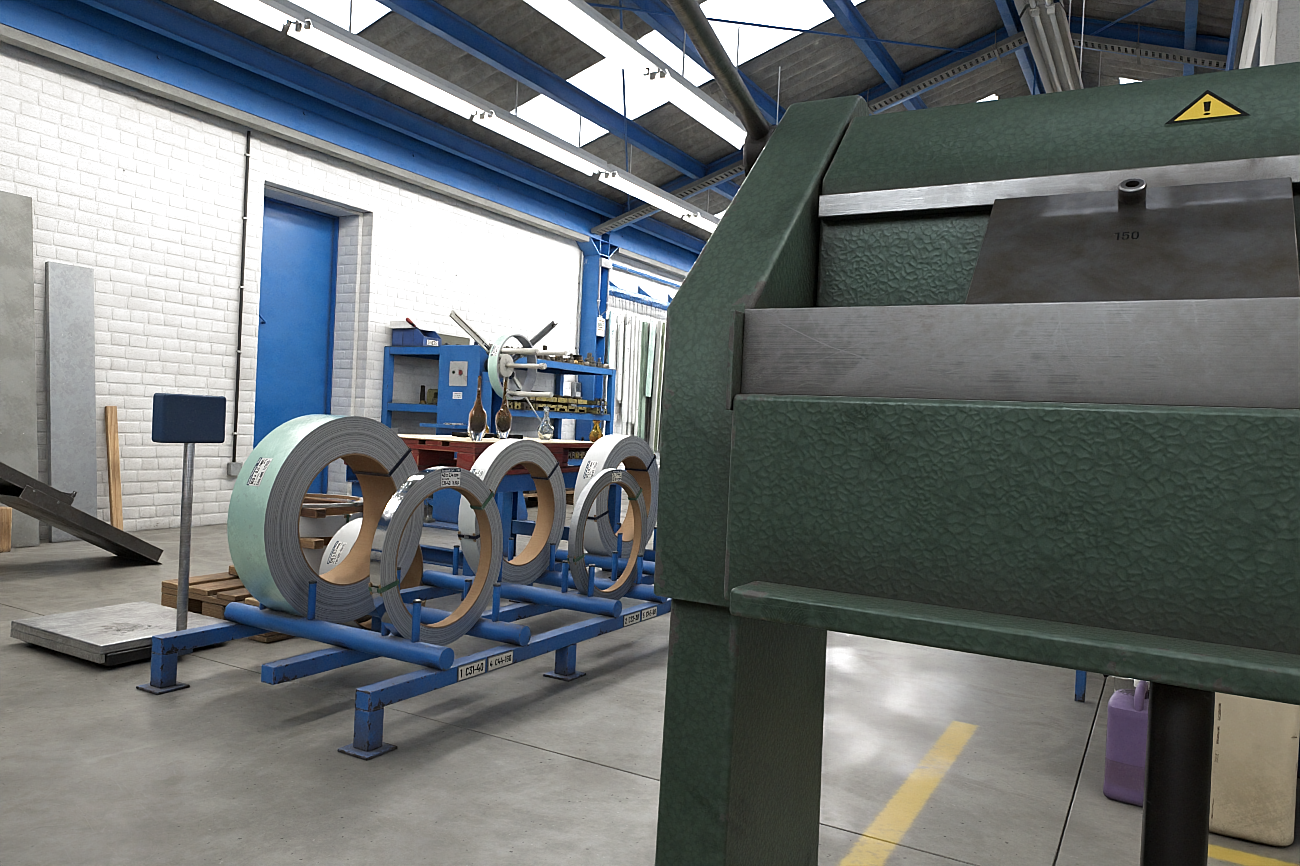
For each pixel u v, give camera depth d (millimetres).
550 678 2936
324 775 2078
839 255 645
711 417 573
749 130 753
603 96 7717
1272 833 1930
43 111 5164
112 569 4433
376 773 2103
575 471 4675
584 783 2103
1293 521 397
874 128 680
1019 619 441
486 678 2902
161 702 2525
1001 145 607
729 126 6755
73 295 5297
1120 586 429
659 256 10911
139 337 5701
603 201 9413
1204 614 413
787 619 474
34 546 4991
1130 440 428
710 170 9250
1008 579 454
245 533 2617
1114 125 581
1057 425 444
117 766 2073
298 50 6033
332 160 6928
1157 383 434
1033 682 3165
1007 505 455
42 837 1725
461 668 2490
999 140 612
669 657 603
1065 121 602
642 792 2067
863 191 625
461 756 2232
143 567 4524
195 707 2497
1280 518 399
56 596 3784
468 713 2555
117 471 5526
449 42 6320
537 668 3045
